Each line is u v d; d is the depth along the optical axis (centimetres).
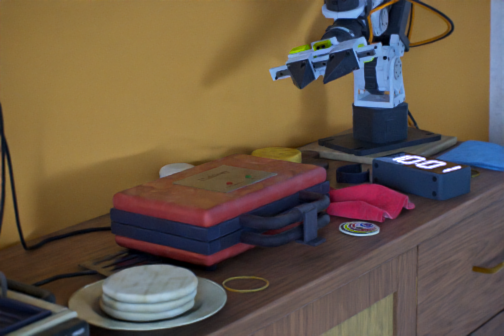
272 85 220.5
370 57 188.3
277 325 149.0
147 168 194.7
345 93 241.6
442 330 188.2
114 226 163.6
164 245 158.5
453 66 279.6
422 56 266.4
